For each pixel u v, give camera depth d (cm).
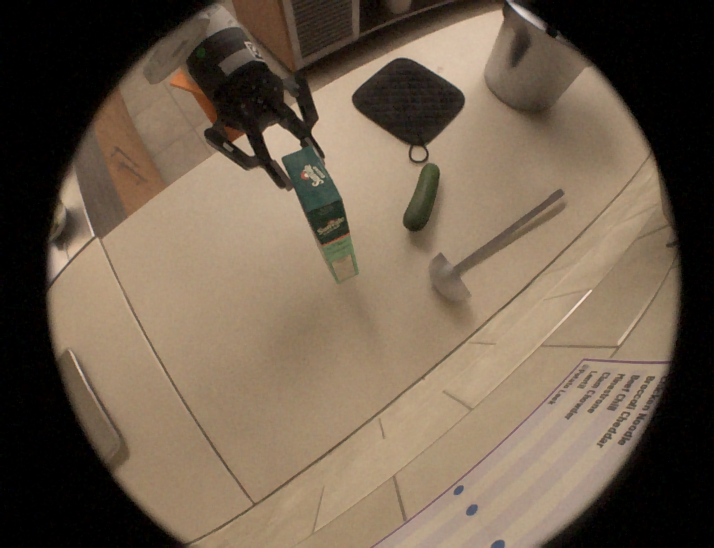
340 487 30.3
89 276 50.5
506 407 22.7
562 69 45.6
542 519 10.6
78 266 50.9
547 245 53.3
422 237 53.1
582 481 10.9
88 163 68.6
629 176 57.3
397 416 39.7
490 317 50.5
